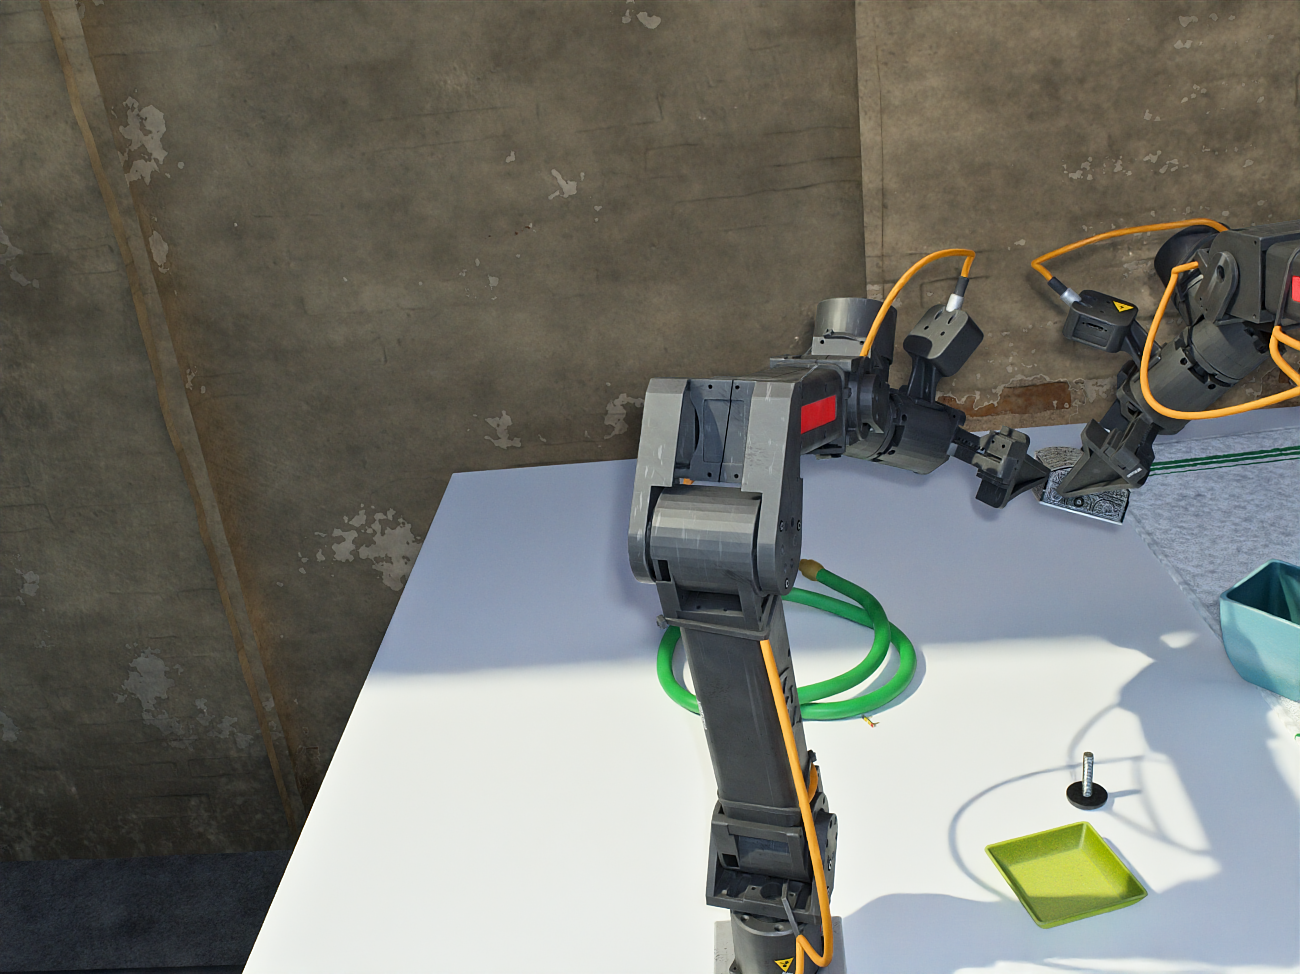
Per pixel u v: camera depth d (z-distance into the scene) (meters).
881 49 1.618
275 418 1.975
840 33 1.680
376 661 1.396
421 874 1.097
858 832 1.082
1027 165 1.662
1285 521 1.430
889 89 1.638
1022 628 1.315
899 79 1.632
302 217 1.835
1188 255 1.031
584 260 1.833
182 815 2.236
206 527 1.977
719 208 1.788
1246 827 1.038
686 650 0.798
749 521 0.729
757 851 0.899
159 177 1.825
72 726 2.166
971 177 1.676
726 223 1.796
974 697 1.224
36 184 1.764
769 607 0.780
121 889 2.215
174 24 1.739
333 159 1.800
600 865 1.082
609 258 1.829
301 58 1.742
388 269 1.860
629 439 1.948
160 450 1.927
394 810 1.174
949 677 1.256
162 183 1.828
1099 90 1.619
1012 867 1.020
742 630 0.754
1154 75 1.604
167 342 1.854
